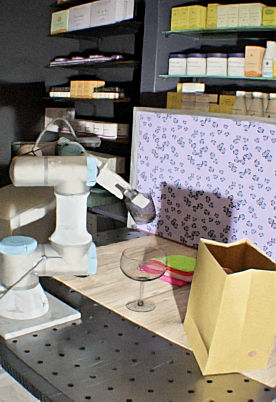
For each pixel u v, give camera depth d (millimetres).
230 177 1433
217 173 1469
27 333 955
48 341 928
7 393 1656
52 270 992
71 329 990
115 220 2080
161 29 1981
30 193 2425
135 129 1691
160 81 2065
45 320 996
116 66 2602
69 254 985
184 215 1608
